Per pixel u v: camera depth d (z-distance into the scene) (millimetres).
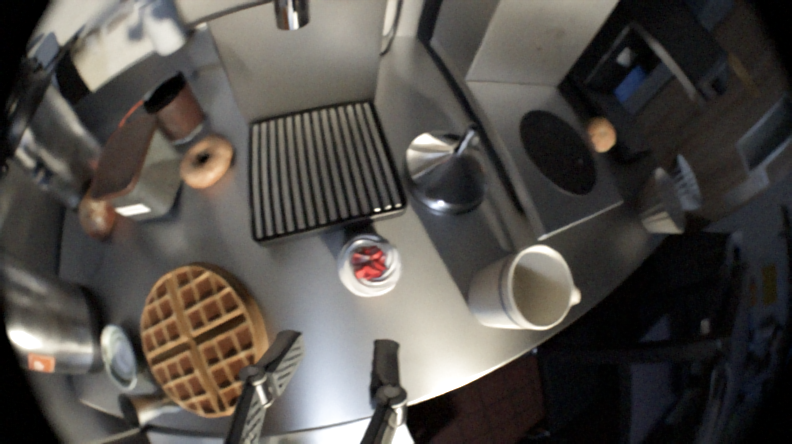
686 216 931
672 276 1202
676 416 594
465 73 382
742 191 466
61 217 187
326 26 213
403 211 288
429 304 284
